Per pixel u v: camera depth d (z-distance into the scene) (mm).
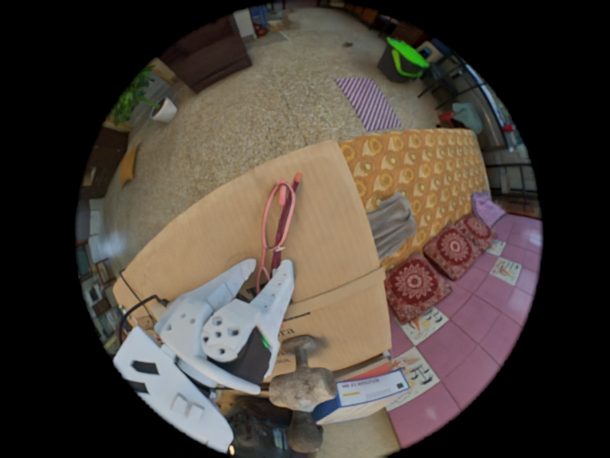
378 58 699
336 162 122
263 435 134
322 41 636
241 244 130
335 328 154
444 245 620
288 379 94
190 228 123
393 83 789
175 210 925
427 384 190
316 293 143
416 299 521
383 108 853
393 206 607
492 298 247
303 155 120
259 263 134
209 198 121
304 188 124
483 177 649
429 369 238
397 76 669
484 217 595
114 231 853
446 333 318
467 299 365
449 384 132
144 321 148
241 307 58
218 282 90
